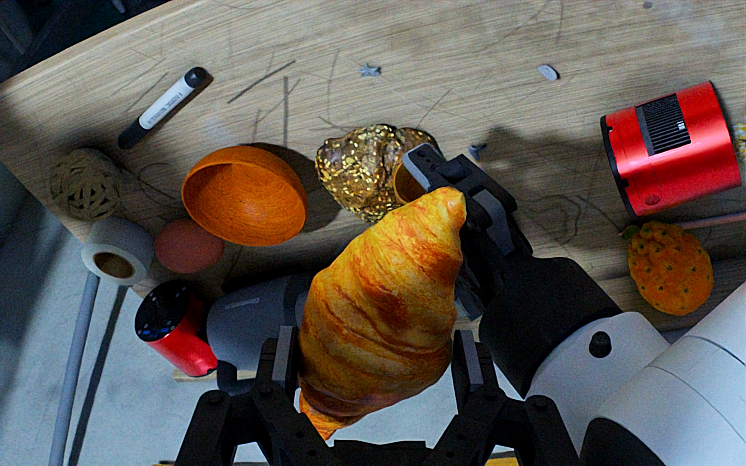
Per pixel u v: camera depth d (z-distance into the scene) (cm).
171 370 93.0
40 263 125.1
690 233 66.3
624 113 50.6
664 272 59.8
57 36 71.1
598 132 56.7
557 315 33.8
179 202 69.3
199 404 22.4
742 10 44.6
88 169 59.7
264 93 56.5
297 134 60.1
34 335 111.3
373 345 24.8
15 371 107.3
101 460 87.2
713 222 63.7
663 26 47.1
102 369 98.7
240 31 51.3
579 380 31.0
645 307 70.0
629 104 53.7
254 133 60.4
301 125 59.2
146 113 57.4
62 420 87.3
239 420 22.8
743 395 19.3
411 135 57.7
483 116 56.6
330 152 59.4
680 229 62.4
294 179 58.4
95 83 56.4
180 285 80.6
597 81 52.2
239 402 23.4
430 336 25.4
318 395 27.0
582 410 30.4
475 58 51.8
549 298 34.5
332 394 25.7
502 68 52.3
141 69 54.9
